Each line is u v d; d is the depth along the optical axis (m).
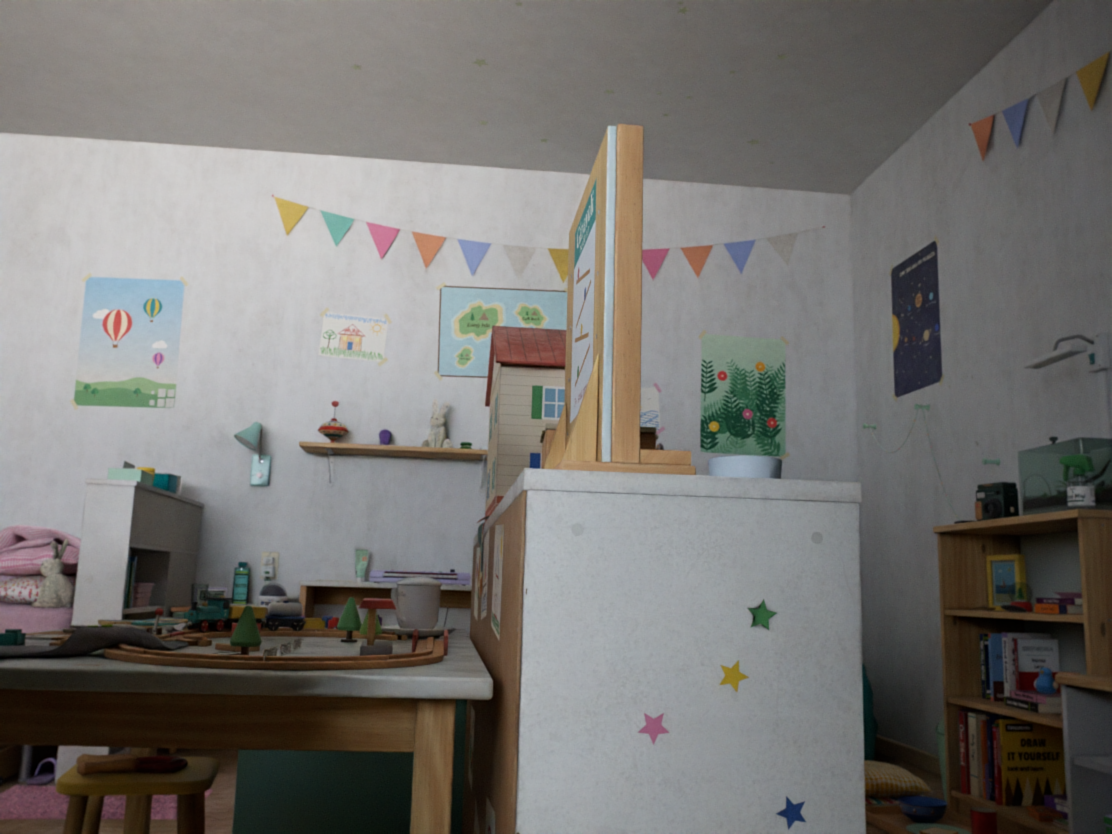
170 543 3.755
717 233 4.763
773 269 4.764
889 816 2.975
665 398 4.585
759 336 4.694
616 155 1.085
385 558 4.308
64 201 4.424
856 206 4.797
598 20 3.445
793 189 4.841
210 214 4.491
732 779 0.940
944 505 3.810
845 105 3.990
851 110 4.030
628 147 1.081
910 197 4.222
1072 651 2.937
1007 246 3.454
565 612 0.950
